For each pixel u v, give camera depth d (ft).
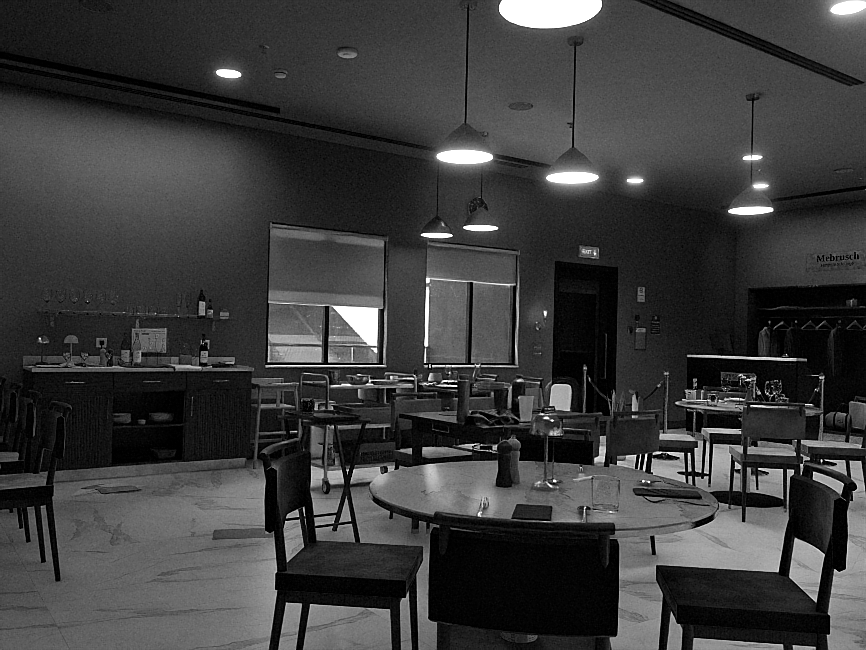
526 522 5.354
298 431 21.192
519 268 31.551
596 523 5.346
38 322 21.493
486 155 15.084
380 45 17.693
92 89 21.445
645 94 20.702
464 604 5.531
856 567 14.331
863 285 32.754
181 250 23.730
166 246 23.472
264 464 8.181
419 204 28.719
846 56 17.662
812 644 7.261
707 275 38.564
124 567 13.234
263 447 25.260
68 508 17.504
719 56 17.854
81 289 22.118
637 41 17.088
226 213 24.532
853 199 34.503
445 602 5.584
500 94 21.003
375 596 7.999
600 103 21.576
